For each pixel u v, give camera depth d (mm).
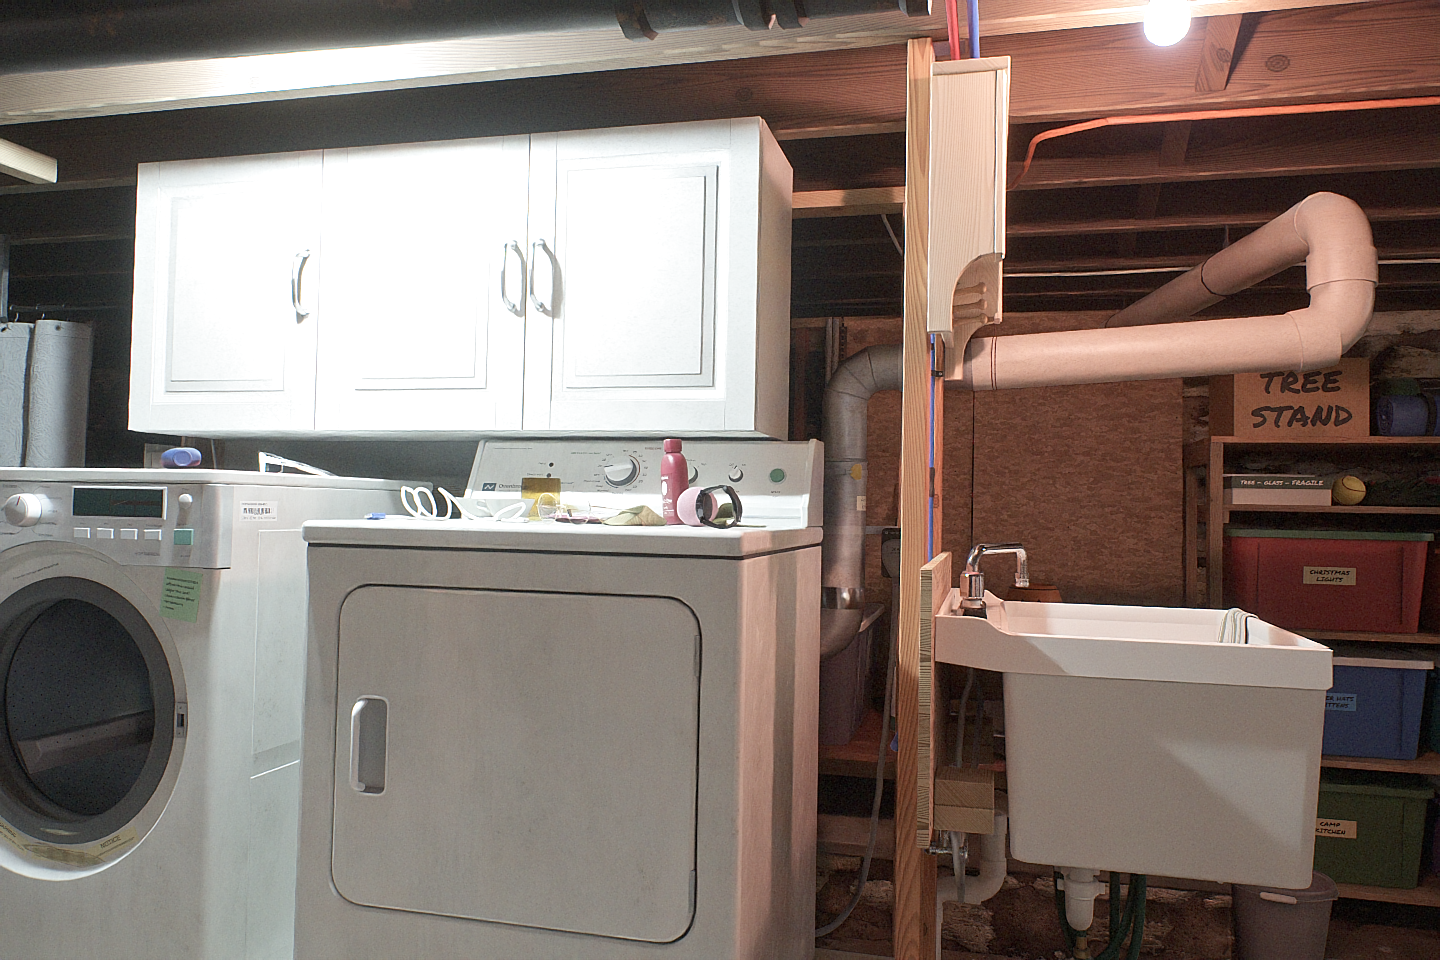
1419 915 3453
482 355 2145
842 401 2321
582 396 2085
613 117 2211
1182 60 1934
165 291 2348
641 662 1553
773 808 1748
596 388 2086
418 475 2712
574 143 2104
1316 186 2655
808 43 1708
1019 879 3062
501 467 2246
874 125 2075
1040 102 1995
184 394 2328
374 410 2194
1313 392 3408
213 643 1787
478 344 2145
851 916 3174
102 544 1839
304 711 1695
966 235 1595
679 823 1530
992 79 1594
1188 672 1504
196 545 1790
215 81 1976
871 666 3774
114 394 4580
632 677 1556
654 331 2048
